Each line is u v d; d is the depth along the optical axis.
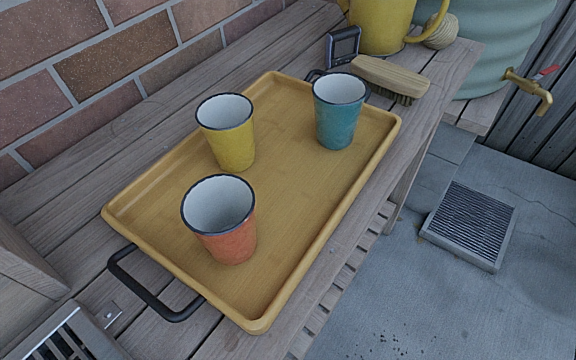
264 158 0.509
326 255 0.409
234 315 0.336
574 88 1.267
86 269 0.409
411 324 1.112
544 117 1.402
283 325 0.358
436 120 0.563
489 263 1.187
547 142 1.464
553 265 1.224
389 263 1.254
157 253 0.384
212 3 0.686
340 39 0.625
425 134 0.539
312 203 0.451
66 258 0.420
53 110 0.525
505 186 1.464
